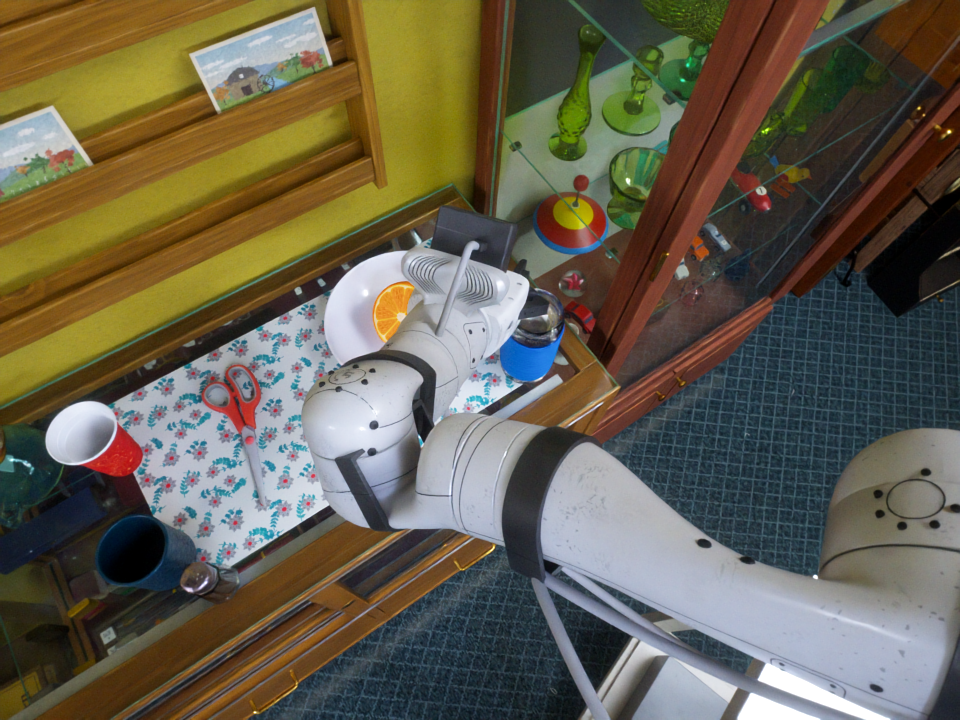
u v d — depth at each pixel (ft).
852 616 0.746
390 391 1.269
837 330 6.873
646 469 6.101
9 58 1.675
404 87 2.841
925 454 0.842
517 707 5.180
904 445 0.871
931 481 0.811
